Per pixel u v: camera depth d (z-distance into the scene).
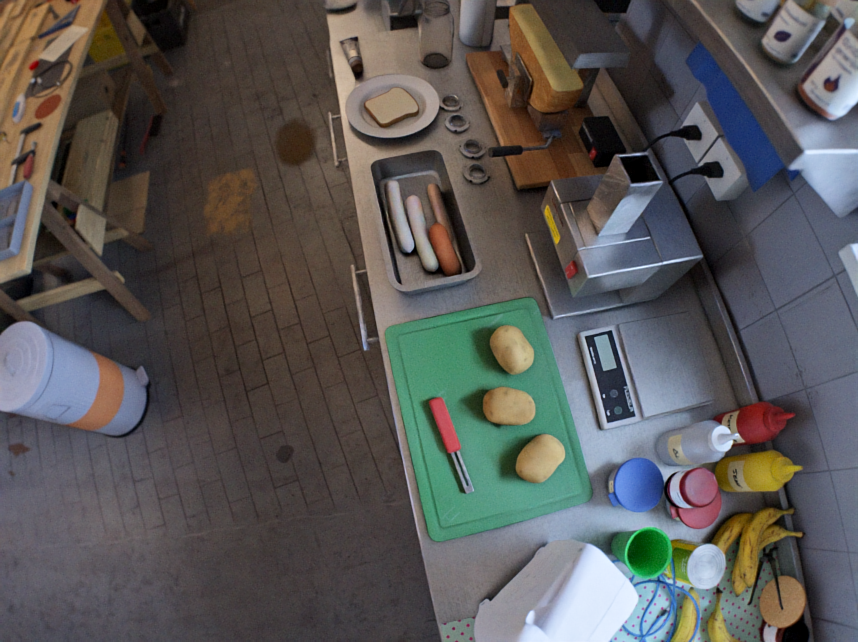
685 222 0.708
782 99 0.341
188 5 2.608
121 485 1.606
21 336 1.163
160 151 2.142
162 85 2.320
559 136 0.940
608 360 0.808
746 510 0.739
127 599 1.459
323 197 2.016
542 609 0.517
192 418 1.698
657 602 0.693
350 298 1.856
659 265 0.684
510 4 1.223
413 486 0.769
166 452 1.653
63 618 1.413
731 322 0.828
